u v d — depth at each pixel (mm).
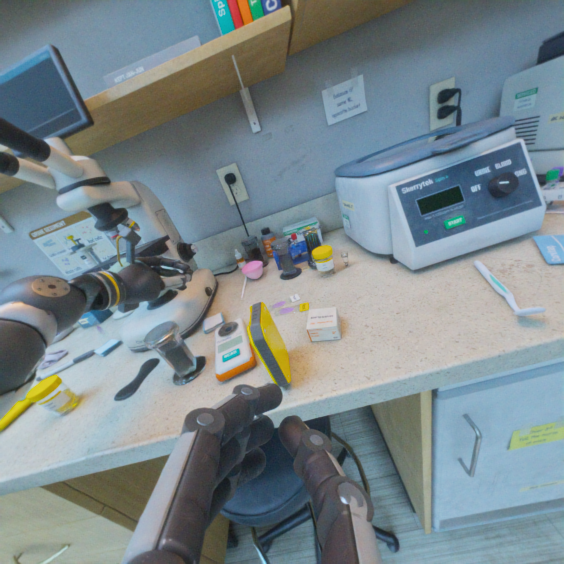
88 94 607
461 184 388
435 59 610
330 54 594
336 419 1127
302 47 571
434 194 392
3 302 238
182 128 654
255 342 255
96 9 534
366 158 597
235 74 509
